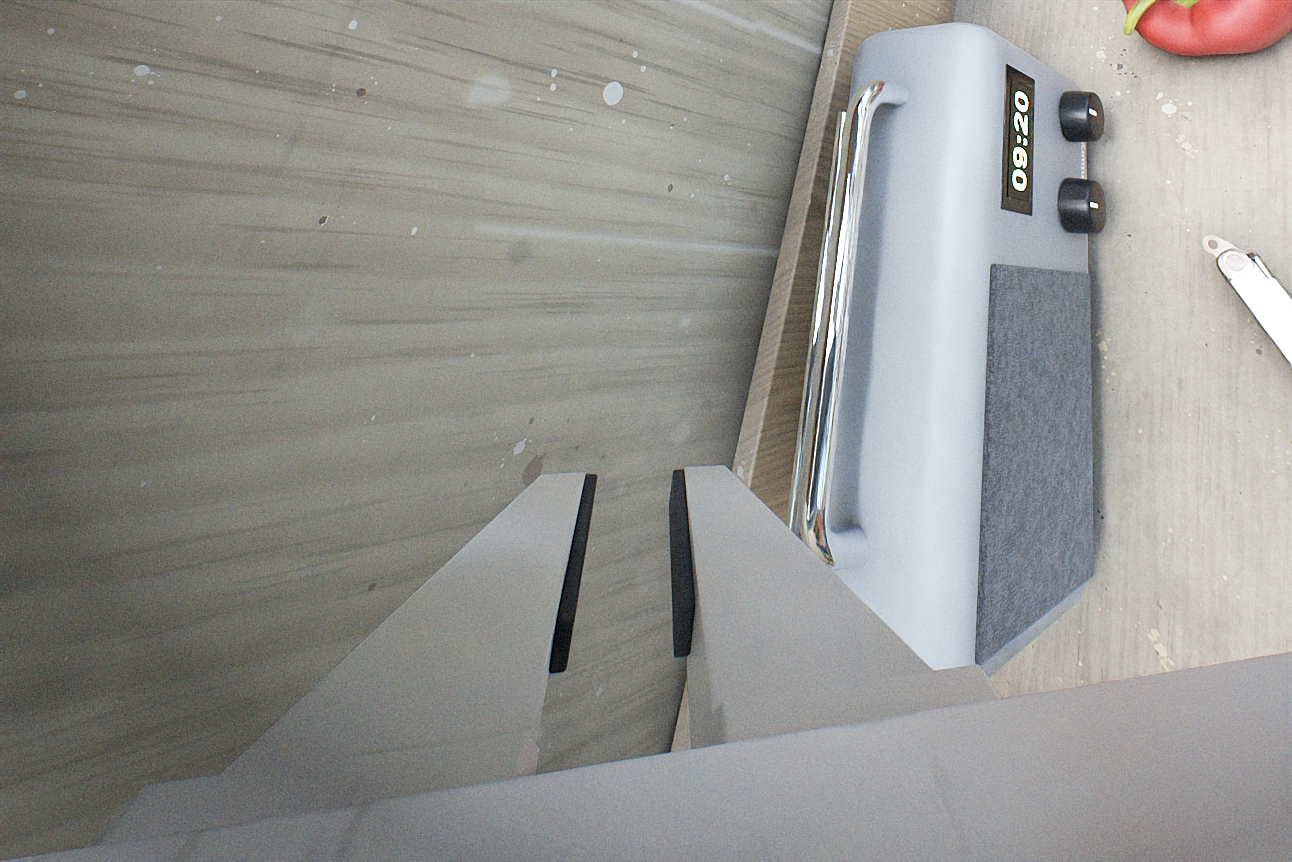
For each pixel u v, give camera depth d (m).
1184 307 0.322
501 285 0.259
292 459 0.210
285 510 0.208
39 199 0.173
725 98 0.346
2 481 0.167
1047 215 0.305
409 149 0.237
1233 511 0.284
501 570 0.078
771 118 0.370
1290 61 0.327
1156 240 0.341
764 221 0.363
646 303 0.306
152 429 0.187
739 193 0.351
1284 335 0.279
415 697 0.059
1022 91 0.301
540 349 0.269
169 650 0.188
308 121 0.216
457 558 0.079
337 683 0.060
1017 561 0.240
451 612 0.070
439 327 0.242
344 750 0.053
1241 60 0.343
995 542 0.231
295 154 0.213
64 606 0.174
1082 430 0.298
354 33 0.226
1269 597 0.267
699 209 0.331
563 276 0.277
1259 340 0.298
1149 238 0.343
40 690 0.170
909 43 0.308
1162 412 0.313
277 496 0.207
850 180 0.259
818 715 0.058
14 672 0.167
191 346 0.193
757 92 0.363
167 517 0.188
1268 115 0.326
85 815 0.175
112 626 0.180
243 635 0.199
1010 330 0.260
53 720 0.172
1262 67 0.335
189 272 0.194
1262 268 0.296
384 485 0.228
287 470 0.209
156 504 0.187
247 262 0.203
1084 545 0.283
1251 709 0.050
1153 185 0.351
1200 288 0.320
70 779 0.173
